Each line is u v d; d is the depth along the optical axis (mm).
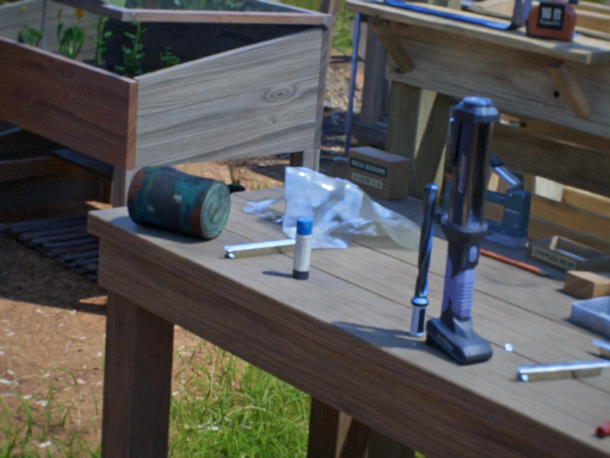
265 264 2377
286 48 4769
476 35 2617
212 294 2357
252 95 4731
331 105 8027
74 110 4686
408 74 2934
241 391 3918
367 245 2521
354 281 2325
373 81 6331
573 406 1892
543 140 2881
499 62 2746
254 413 3985
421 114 2960
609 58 2473
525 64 2698
